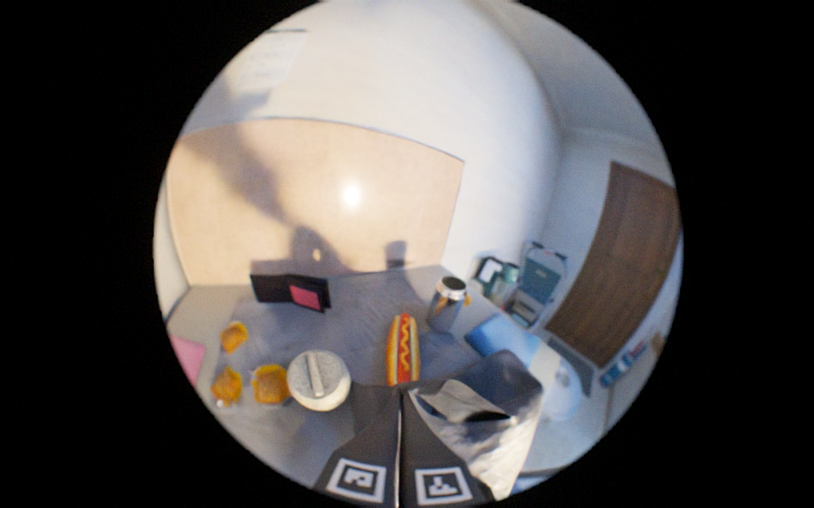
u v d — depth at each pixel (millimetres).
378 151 342
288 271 332
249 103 115
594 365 731
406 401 65
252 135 157
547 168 998
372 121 306
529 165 789
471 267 811
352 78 219
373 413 105
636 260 536
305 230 325
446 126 412
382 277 474
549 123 779
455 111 399
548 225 1431
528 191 902
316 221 333
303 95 186
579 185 1040
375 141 325
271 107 157
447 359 247
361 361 212
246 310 198
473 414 106
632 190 507
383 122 321
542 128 737
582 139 852
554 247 1383
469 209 630
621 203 651
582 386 570
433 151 419
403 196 435
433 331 310
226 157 136
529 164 784
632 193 514
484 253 854
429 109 358
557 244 1350
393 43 193
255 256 263
